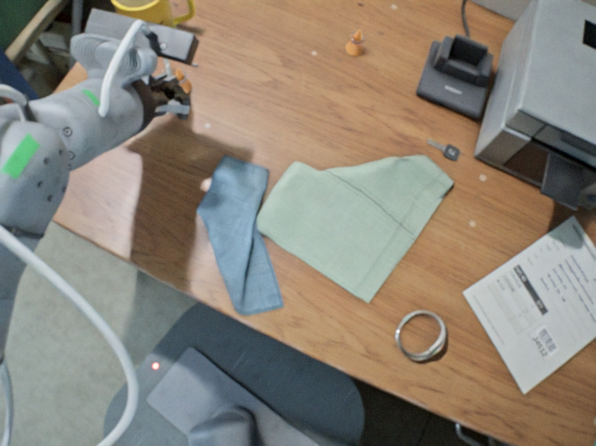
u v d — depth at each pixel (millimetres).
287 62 686
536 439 514
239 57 687
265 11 718
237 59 686
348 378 945
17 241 286
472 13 729
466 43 637
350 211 602
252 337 970
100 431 1164
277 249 593
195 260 586
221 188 614
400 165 612
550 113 507
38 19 971
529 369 540
